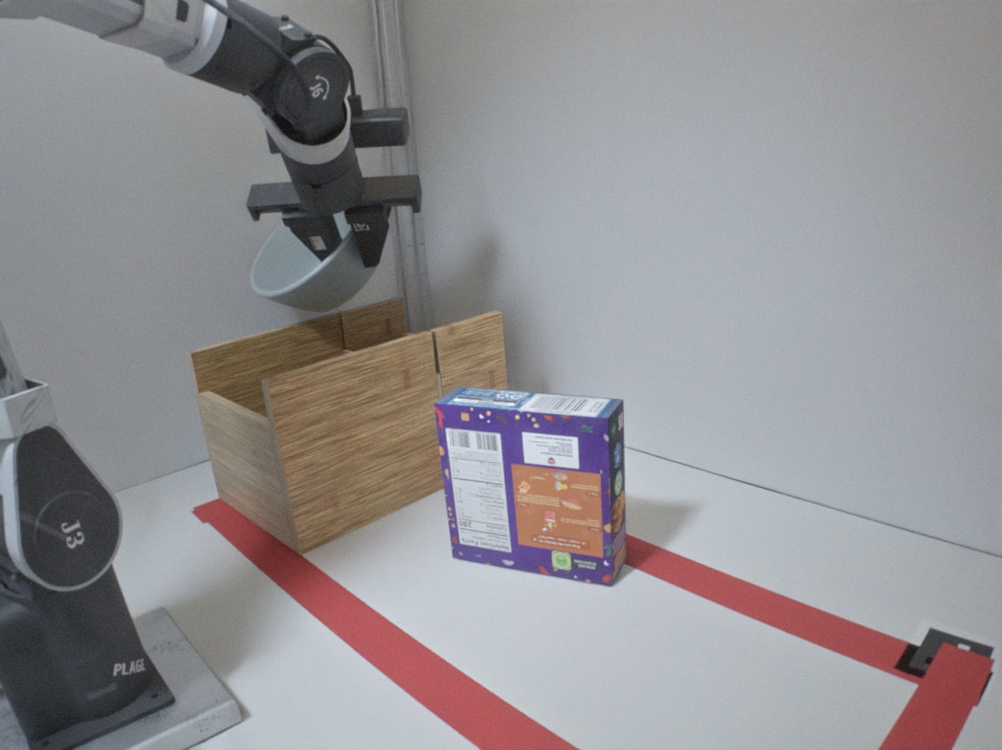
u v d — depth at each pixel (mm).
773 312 577
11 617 326
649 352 685
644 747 358
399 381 620
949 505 501
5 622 324
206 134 713
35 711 336
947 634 407
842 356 541
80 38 602
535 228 752
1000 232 427
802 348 565
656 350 678
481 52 739
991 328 449
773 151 538
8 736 344
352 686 421
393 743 374
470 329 669
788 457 600
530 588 512
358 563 559
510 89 724
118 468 709
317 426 568
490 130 761
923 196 461
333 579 538
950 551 494
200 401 650
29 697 334
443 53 782
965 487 488
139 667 385
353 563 560
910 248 479
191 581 542
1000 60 394
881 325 511
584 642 449
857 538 530
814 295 546
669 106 595
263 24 429
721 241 595
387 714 396
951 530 503
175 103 683
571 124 679
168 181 695
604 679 413
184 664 416
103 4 336
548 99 691
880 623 430
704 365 642
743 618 455
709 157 581
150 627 453
